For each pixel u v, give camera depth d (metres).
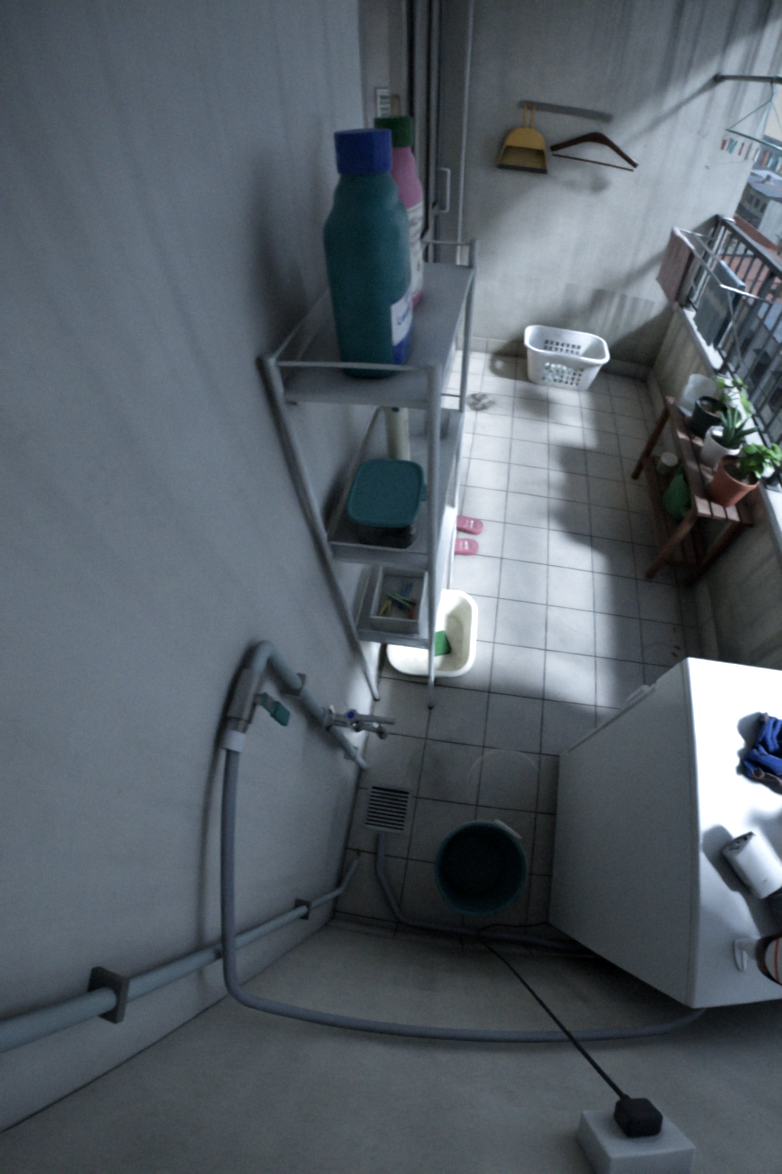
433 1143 0.278
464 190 1.719
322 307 0.574
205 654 0.449
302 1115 0.290
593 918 0.884
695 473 1.468
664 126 1.267
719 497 1.373
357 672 1.237
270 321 0.445
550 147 1.444
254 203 0.338
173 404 0.325
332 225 0.337
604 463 2.131
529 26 0.987
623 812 0.858
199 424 0.368
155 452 0.317
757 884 0.503
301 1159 0.229
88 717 0.283
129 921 0.327
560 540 1.884
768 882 0.495
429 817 1.363
